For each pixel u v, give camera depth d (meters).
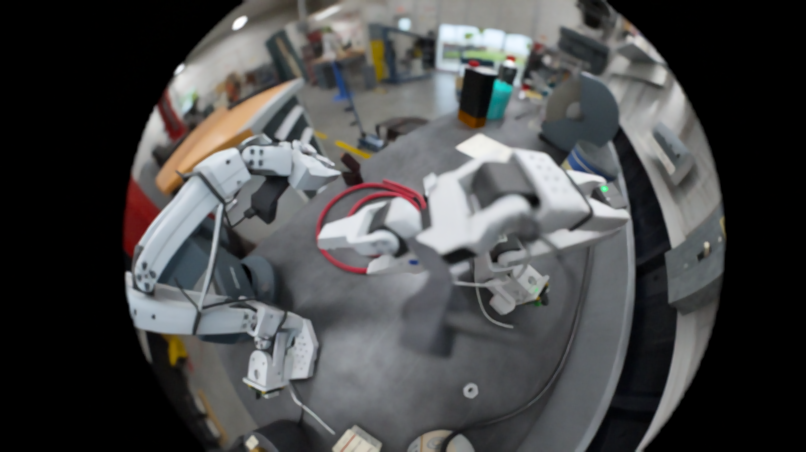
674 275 0.083
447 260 0.110
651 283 0.149
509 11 2.204
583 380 0.153
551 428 0.136
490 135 0.525
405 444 0.161
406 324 0.071
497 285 0.152
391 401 0.193
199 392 0.521
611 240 0.261
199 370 0.648
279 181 0.173
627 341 0.134
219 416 0.495
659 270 0.141
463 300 0.092
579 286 0.273
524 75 3.579
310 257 0.297
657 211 0.177
